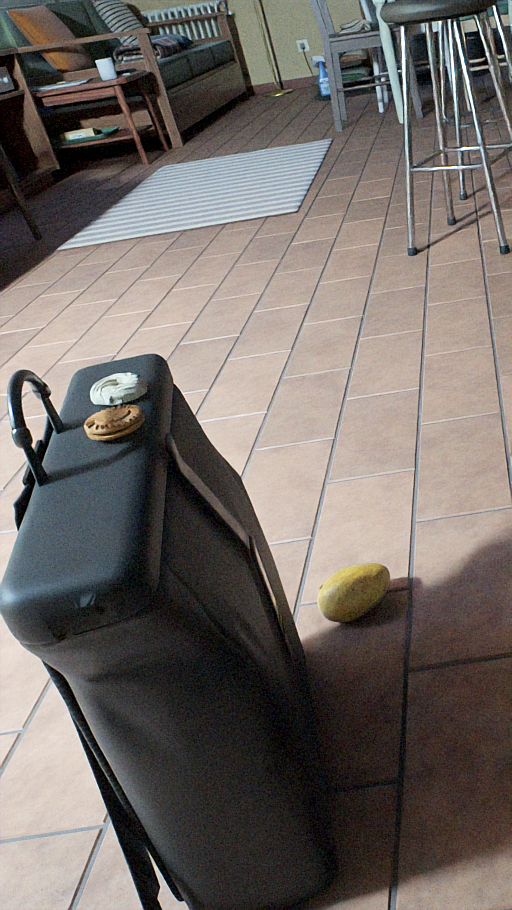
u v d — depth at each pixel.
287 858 0.712
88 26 5.555
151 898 0.696
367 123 4.664
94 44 5.565
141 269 2.675
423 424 1.512
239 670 0.625
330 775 0.869
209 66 5.670
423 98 5.233
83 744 0.650
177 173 4.080
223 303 2.263
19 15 4.609
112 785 0.656
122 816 0.684
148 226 3.166
